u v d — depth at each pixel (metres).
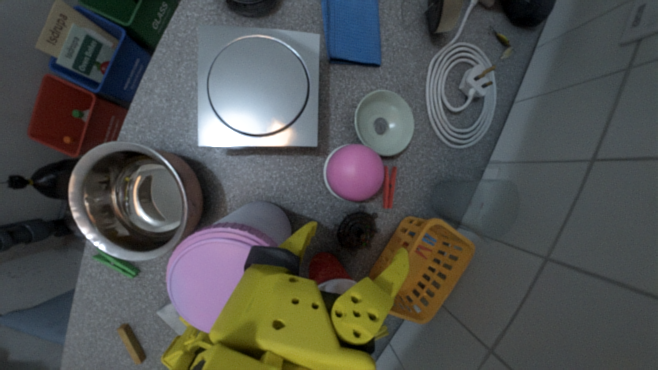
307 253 0.297
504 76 0.318
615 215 0.157
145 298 0.258
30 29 0.501
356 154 0.203
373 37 0.254
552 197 0.217
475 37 0.294
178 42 0.214
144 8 0.650
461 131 0.311
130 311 0.256
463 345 0.239
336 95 0.267
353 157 0.202
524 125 0.292
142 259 0.190
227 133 0.203
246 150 0.256
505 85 0.322
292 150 0.268
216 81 0.189
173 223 0.246
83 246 0.963
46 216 0.798
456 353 0.241
